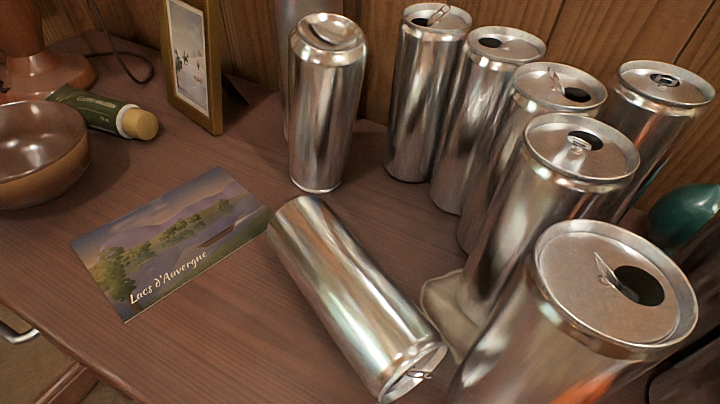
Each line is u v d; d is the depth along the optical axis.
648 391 0.270
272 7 0.339
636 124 0.246
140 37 0.611
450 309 0.308
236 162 0.420
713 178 0.354
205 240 0.346
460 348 0.287
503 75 0.268
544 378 0.155
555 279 0.146
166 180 0.398
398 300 0.249
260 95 0.514
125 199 0.378
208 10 0.368
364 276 0.258
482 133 0.303
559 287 0.144
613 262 0.153
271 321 0.296
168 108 0.486
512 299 0.160
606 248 0.157
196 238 0.347
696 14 0.290
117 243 0.340
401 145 0.371
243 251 0.340
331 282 0.259
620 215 0.299
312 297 0.269
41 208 0.366
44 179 0.326
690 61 0.309
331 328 0.257
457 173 0.337
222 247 0.341
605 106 0.261
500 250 0.236
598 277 0.147
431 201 0.390
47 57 0.486
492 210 0.237
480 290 0.269
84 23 0.656
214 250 0.339
